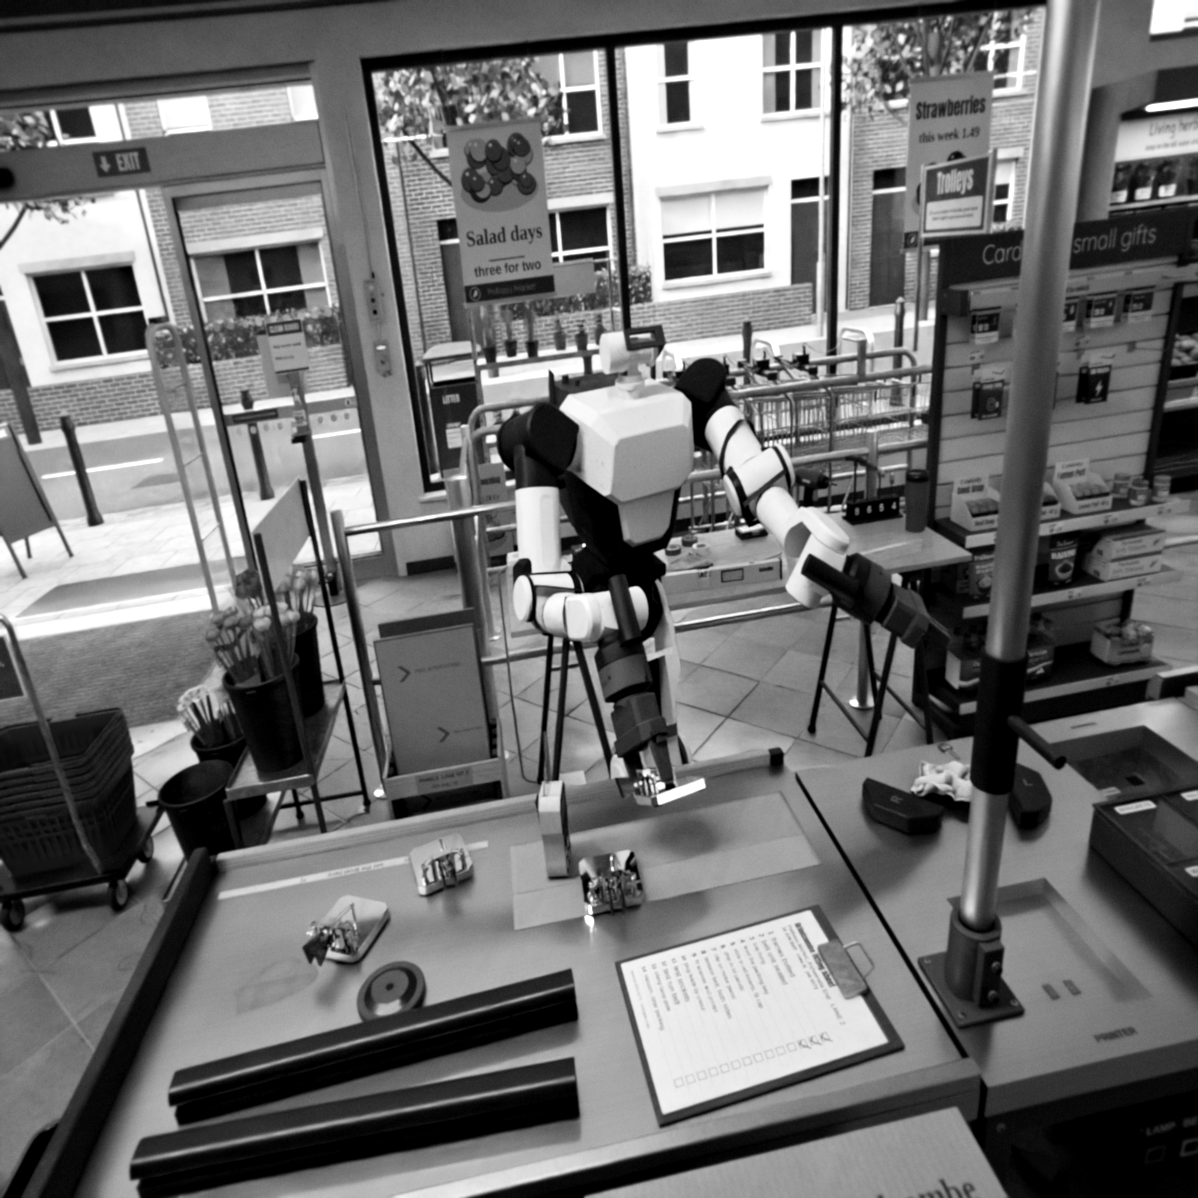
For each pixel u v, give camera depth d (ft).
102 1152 3.018
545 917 3.828
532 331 17.771
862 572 4.275
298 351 15.225
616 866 4.000
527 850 4.277
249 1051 3.162
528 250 15.877
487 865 4.210
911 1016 3.122
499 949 3.685
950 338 9.142
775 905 3.724
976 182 13.445
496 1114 2.911
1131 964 3.216
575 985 3.453
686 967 3.444
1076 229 8.880
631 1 14.600
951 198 14.212
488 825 4.509
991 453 9.680
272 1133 2.838
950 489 9.757
